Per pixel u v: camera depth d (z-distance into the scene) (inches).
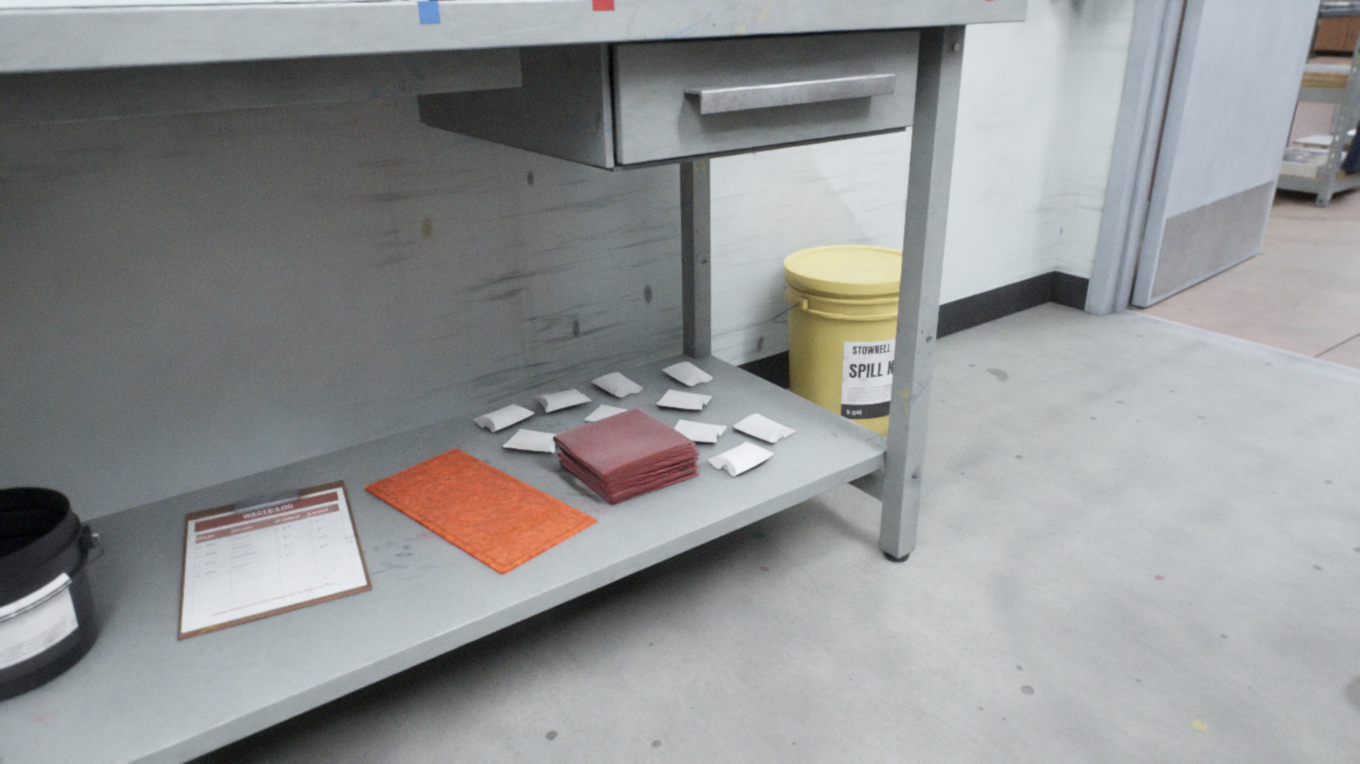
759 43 39.96
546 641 53.44
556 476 56.00
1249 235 122.14
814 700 48.46
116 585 46.28
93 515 54.82
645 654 52.19
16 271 48.80
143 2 28.52
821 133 43.76
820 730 46.46
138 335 53.23
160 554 48.85
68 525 39.77
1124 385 86.30
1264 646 51.60
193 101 28.57
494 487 54.53
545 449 58.28
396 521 51.49
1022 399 83.84
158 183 51.43
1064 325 102.25
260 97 29.65
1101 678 49.51
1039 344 96.88
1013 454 73.86
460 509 52.25
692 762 44.69
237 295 55.75
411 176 59.79
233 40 26.59
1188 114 98.51
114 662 40.76
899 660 51.23
